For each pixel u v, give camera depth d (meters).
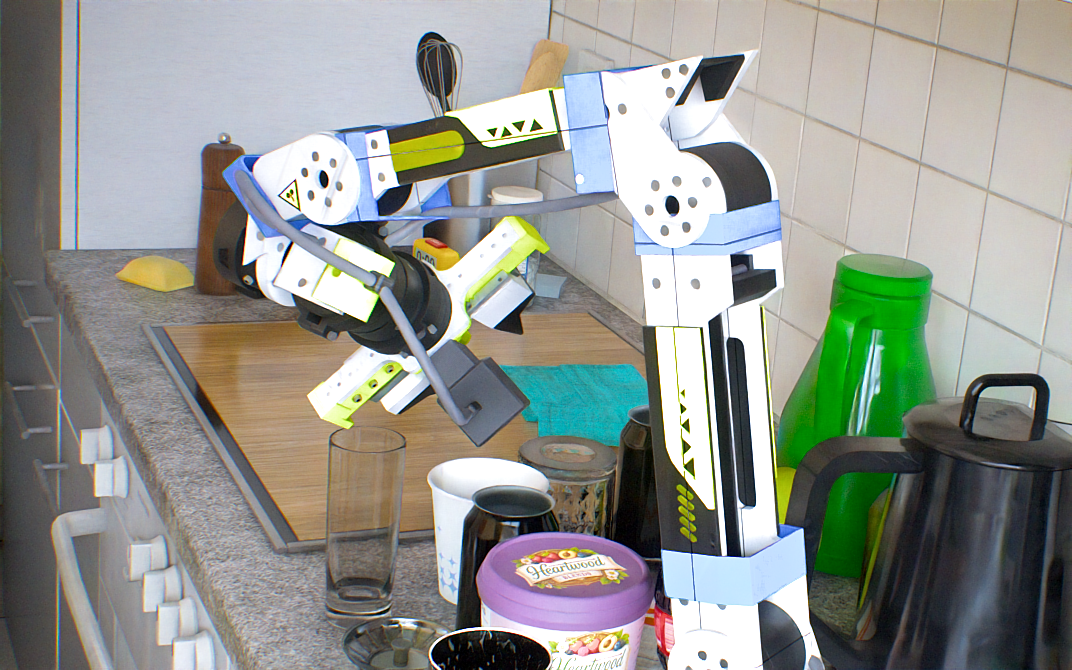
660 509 0.990
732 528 1.032
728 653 0.982
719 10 1.911
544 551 1.187
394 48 2.238
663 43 2.033
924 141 1.582
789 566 1.006
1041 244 1.441
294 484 1.515
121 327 1.878
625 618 1.134
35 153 2.295
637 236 0.967
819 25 1.731
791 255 1.795
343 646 1.204
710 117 0.991
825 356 1.415
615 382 1.860
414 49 2.250
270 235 1.103
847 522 1.457
